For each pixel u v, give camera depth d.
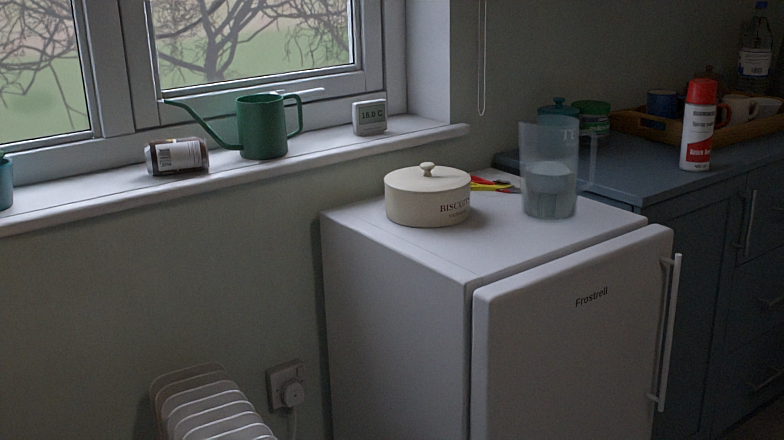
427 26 1.796
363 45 1.816
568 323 1.346
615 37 2.087
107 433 1.494
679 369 1.891
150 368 1.514
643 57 2.183
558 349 1.349
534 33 1.900
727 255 1.867
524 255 1.357
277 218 1.598
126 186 1.415
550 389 1.366
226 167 1.516
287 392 1.668
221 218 1.521
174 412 1.344
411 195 1.472
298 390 1.684
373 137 1.710
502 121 1.914
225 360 1.614
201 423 1.332
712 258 1.843
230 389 1.435
